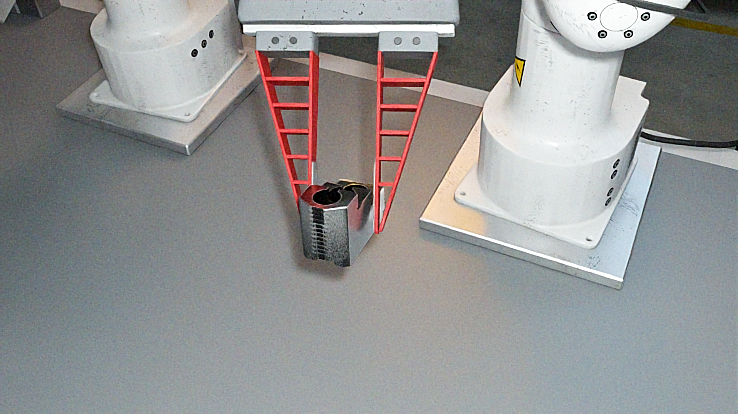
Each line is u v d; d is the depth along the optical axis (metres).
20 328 0.563
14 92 0.794
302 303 0.568
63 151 0.716
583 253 0.573
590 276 0.565
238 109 0.752
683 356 0.518
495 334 0.539
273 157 0.695
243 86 0.757
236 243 0.617
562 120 0.536
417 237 0.612
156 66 0.691
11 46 0.863
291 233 0.622
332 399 0.506
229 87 0.757
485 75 2.050
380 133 0.425
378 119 0.424
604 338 0.532
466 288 0.571
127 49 0.681
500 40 2.175
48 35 0.877
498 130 0.570
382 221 0.429
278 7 0.423
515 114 0.565
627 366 0.514
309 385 0.515
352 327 0.549
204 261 0.604
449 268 0.586
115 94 0.739
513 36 2.188
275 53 0.436
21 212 0.656
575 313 0.549
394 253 0.600
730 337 0.527
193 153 0.704
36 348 0.548
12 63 0.836
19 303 0.580
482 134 0.590
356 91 0.765
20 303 0.580
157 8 0.675
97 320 0.565
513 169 0.562
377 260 0.596
